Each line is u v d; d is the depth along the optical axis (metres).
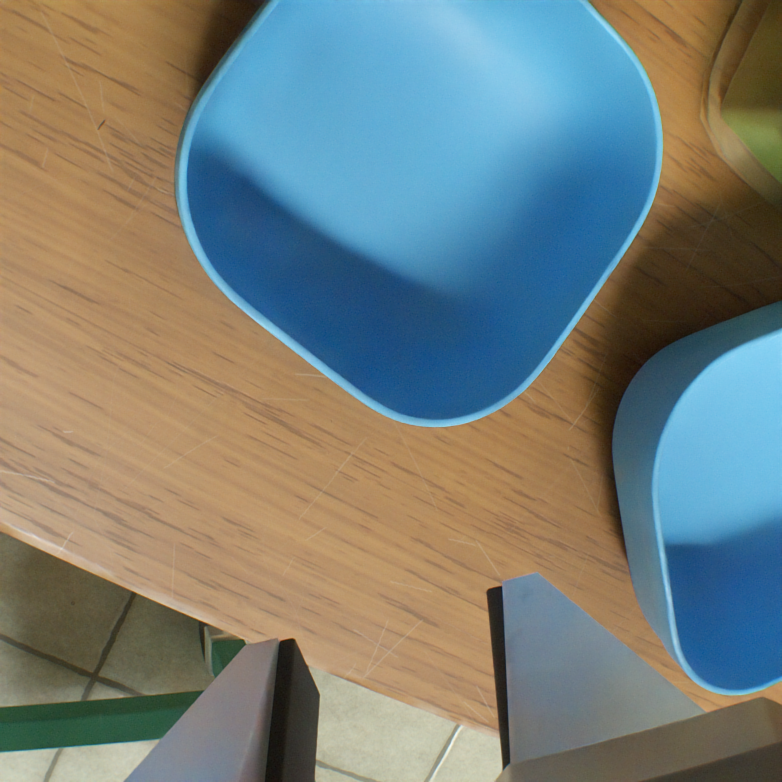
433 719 1.298
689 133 0.326
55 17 0.264
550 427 0.333
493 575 0.338
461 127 0.298
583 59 0.282
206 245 0.266
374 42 0.286
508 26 0.286
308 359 0.257
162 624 1.167
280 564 0.316
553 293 0.287
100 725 0.950
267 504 0.311
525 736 0.104
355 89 0.287
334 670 0.329
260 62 0.274
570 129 0.299
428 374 0.293
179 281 0.289
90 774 1.178
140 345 0.290
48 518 0.292
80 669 1.148
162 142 0.280
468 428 0.325
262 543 0.313
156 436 0.297
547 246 0.297
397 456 0.320
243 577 0.313
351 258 0.297
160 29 0.273
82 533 0.296
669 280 0.335
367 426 0.315
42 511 0.291
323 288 0.293
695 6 0.318
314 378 0.307
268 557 0.314
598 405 0.337
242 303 0.249
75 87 0.270
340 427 0.312
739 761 0.072
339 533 0.319
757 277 0.345
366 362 0.291
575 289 0.281
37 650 1.129
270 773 0.119
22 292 0.277
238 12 0.278
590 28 0.266
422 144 0.296
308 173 0.288
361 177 0.293
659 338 0.338
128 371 0.290
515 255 0.302
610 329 0.332
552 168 0.303
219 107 0.271
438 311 0.304
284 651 0.135
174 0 0.273
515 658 0.117
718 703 0.380
